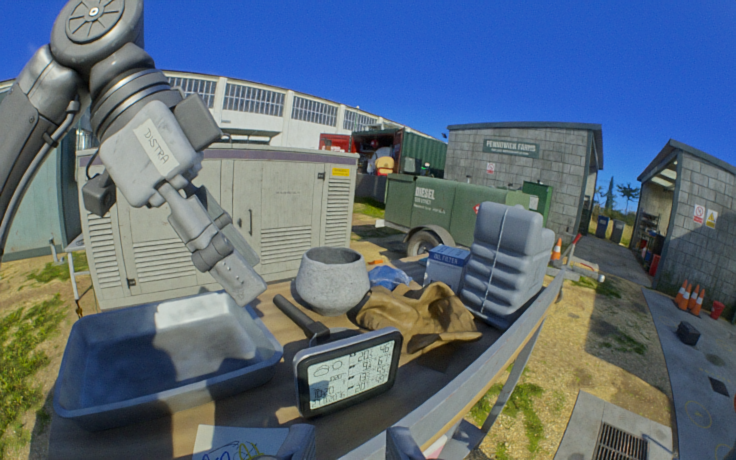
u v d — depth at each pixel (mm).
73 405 127
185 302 389
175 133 111
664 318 2127
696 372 1030
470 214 2713
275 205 1720
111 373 220
